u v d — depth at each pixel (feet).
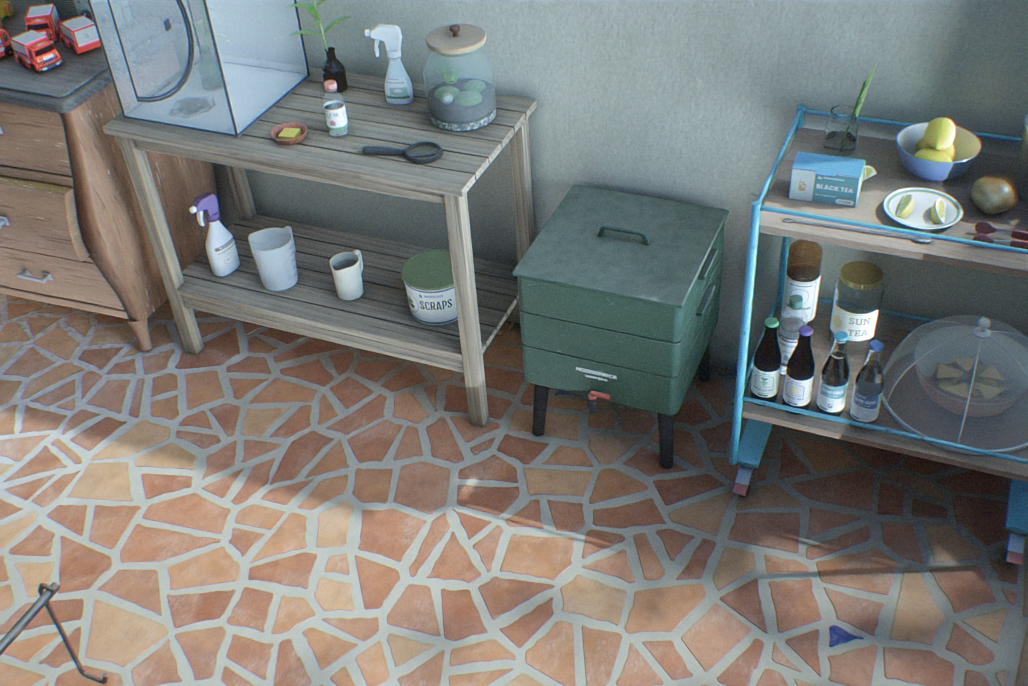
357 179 8.679
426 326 9.697
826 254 9.095
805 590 8.277
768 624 8.072
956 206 7.388
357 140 8.868
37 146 9.704
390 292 10.110
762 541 8.657
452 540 8.851
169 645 8.241
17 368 10.850
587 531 8.845
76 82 9.304
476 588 8.478
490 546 8.780
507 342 10.715
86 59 9.644
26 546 9.071
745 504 8.957
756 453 8.872
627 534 8.797
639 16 8.479
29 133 9.673
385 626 8.259
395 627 8.247
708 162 9.008
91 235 9.896
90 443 9.967
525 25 8.907
